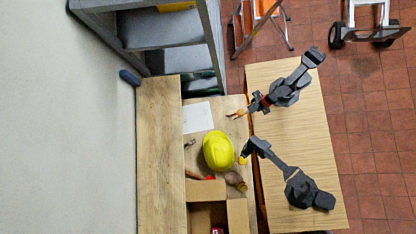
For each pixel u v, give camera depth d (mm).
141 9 1184
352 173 2538
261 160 1745
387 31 2424
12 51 655
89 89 964
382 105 2600
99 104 1025
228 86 2812
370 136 2570
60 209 767
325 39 2766
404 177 2486
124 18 1187
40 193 699
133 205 1269
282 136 1753
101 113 1035
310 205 1660
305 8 2842
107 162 1051
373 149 2549
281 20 2853
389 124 2567
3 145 608
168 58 1521
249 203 1747
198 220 1765
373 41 2471
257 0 2181
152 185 1299
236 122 1839
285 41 2556
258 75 1836
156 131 1339
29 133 677
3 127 611
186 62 1505
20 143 649
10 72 642
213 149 1662
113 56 1183
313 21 2809
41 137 714
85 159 905
